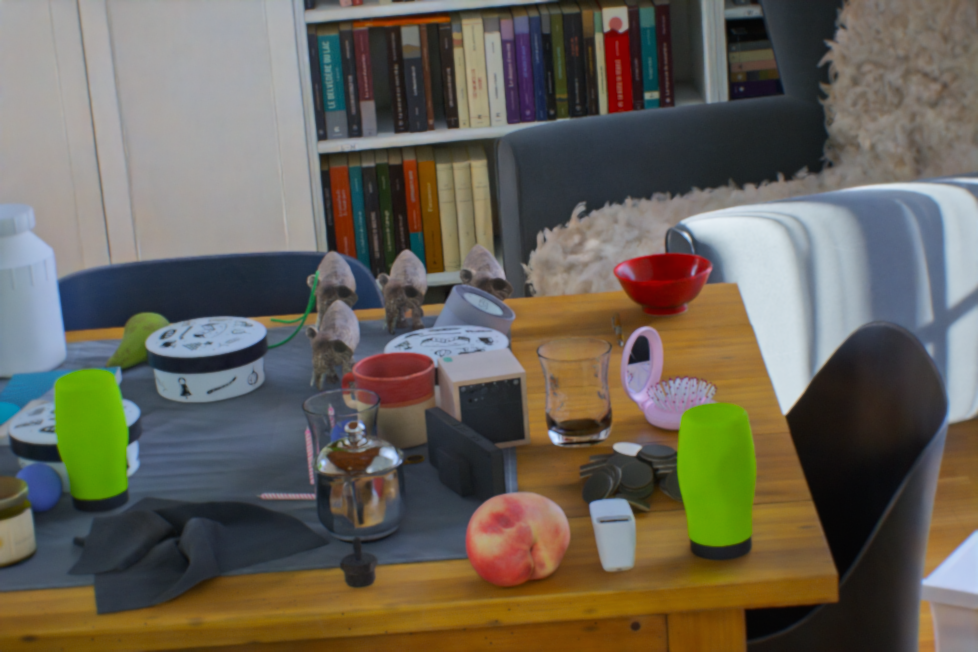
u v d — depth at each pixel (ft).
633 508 8.191
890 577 8.358
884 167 14.727
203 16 15.663
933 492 8.468
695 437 7.630
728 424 7.609
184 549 7.978
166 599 7.735
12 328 9.835
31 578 8.006
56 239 16.035
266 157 15.961
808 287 12.940
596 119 14.976
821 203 12.947
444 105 16.351
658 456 8.358
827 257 12.946
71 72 15.693
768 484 8.300
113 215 15.987
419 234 16.318
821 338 13.050
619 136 14.931
